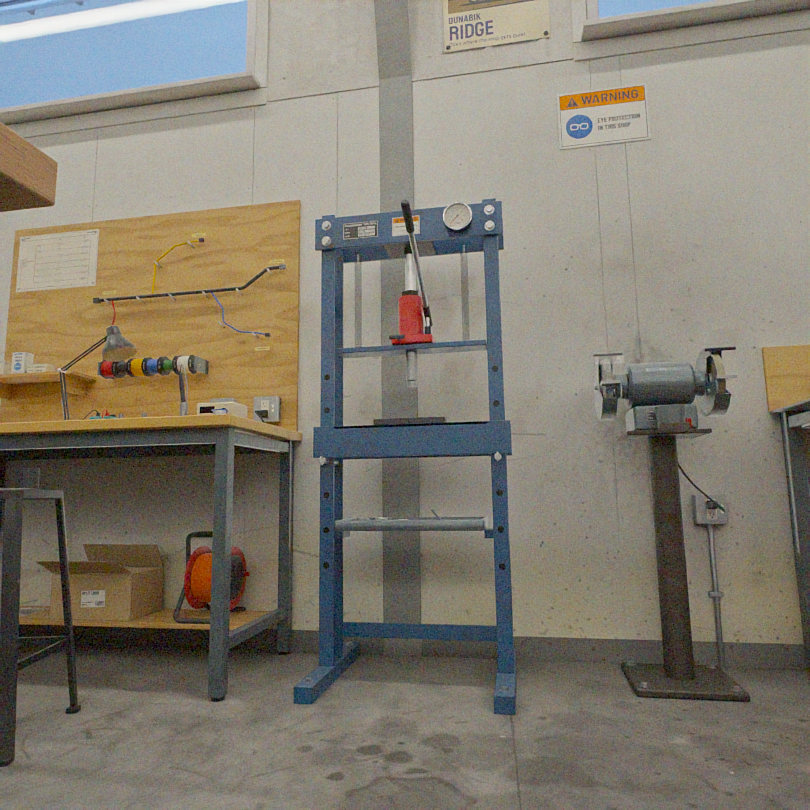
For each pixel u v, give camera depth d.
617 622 2.206
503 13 2.629
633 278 2.369
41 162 0.480
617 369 2.332
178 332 2.689
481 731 1.582
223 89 2.809
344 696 1.870
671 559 1.955
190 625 2.208
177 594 2.537
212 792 1.278
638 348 2.329
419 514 2.392
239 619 2.279
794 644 2.089
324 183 2.678
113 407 2.697
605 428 2.310
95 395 2.723
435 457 2.415
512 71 2.587
